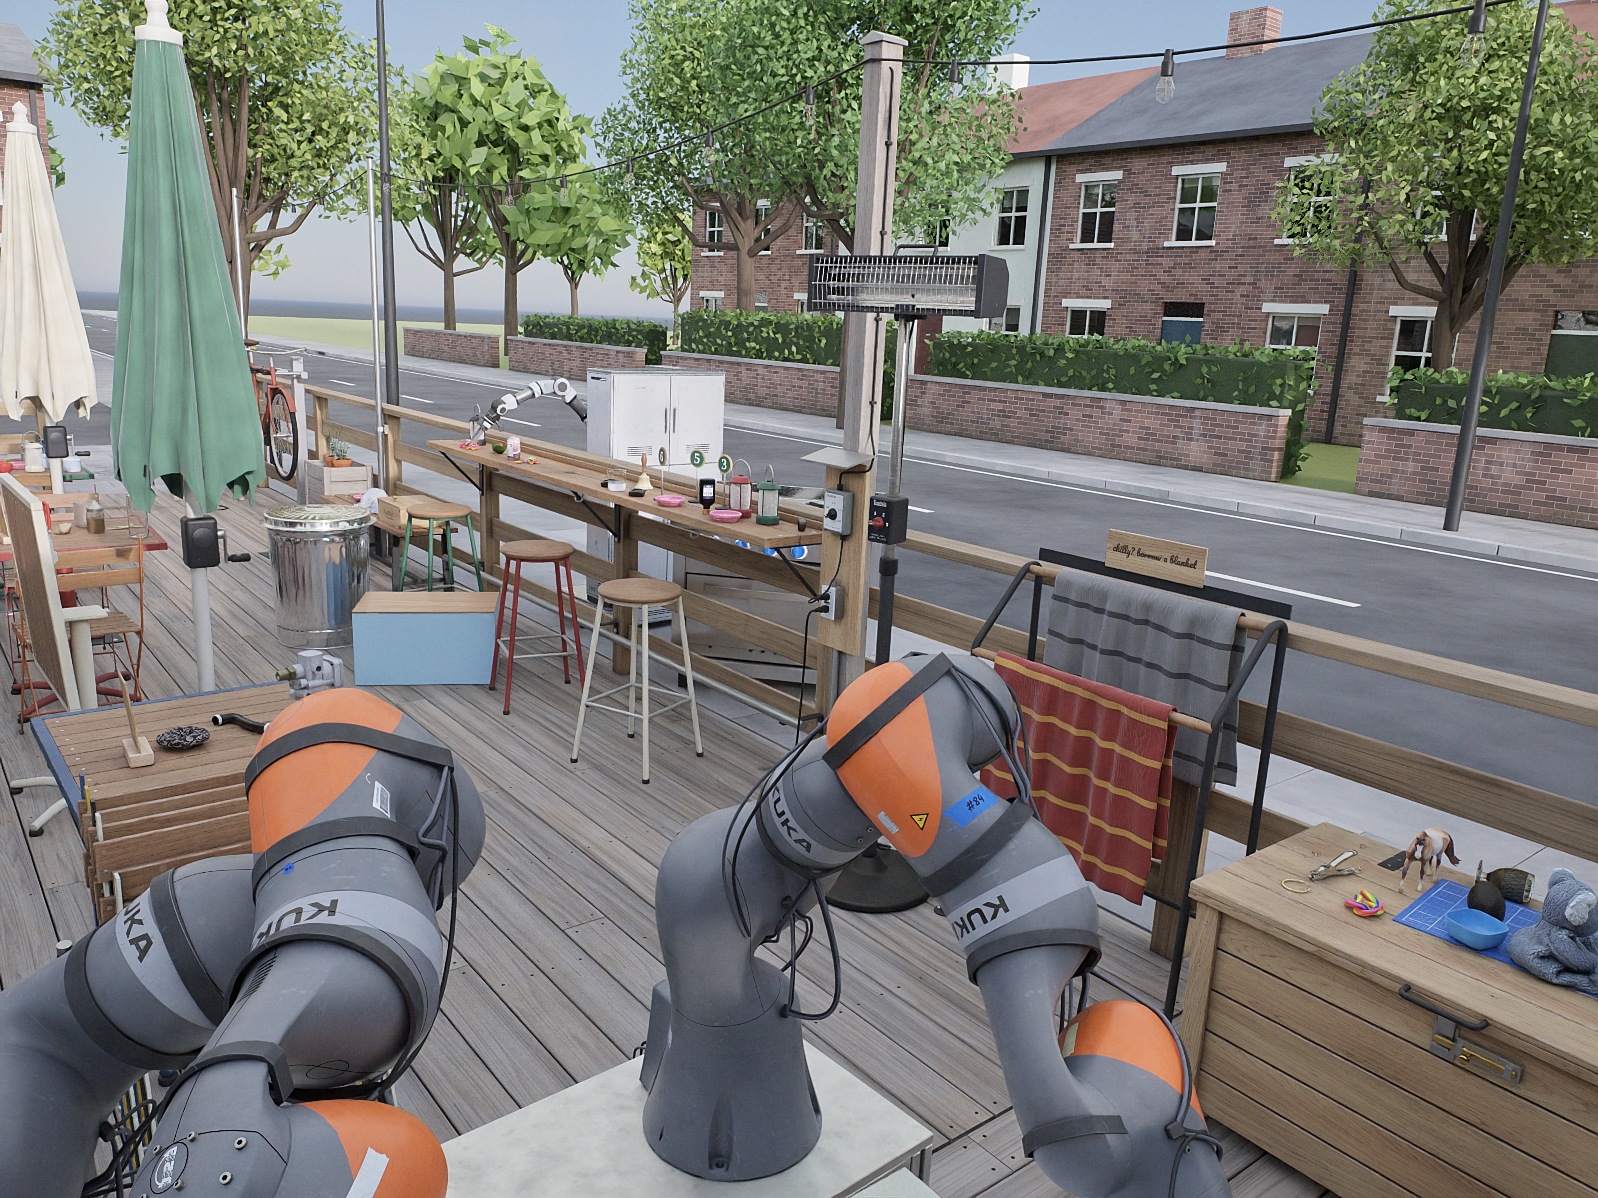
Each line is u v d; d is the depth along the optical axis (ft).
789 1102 4.916
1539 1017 6.980
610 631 17.941
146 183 10.885
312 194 48.150
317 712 3.130
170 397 11.107
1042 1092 3.300
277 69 46.901
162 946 3.079
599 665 19.606
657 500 15.701
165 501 32.777
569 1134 5.028
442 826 3.248
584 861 12.636
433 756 3.276
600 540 21.170
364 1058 2.628
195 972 3.079
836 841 4.199
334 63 49.574
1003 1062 3.441
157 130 10.776
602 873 12.386
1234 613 9.839
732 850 4.647
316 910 2.701
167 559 25.785
